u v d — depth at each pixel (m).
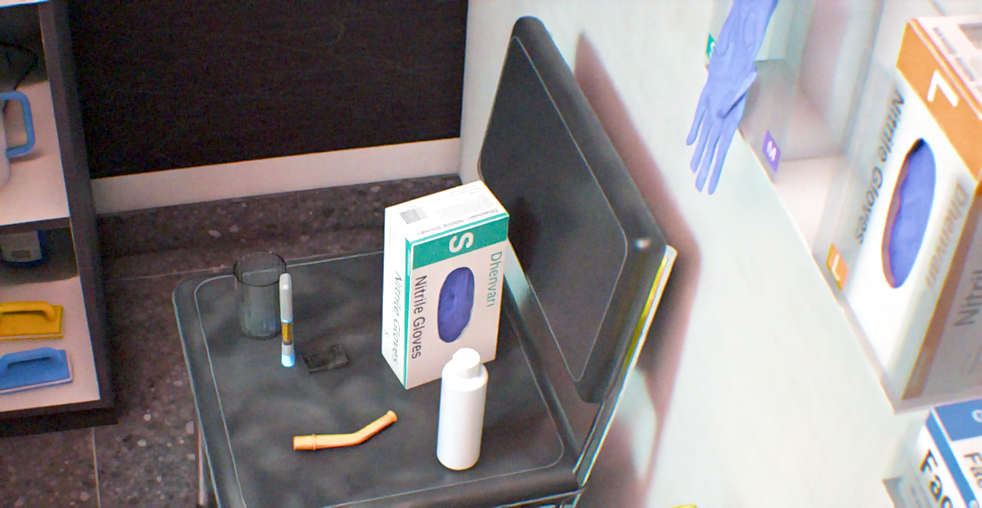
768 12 1.137
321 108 2.616
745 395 1.511
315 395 1.863
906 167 0.979
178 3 2.415
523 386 1.872
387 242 1.771
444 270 1.751
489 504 1.768
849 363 1.257
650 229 1.551
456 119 2.684
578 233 1.678
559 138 1.714
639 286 1.575
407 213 1.738
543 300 1.782
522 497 1.774
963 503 0.868
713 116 1.248
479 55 2.485
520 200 1.836
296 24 2.484
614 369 1.662
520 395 1.862
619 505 2.004
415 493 1.756
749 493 1.526
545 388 1.873
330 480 1.769
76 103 2.336
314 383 1.877
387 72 2.585
